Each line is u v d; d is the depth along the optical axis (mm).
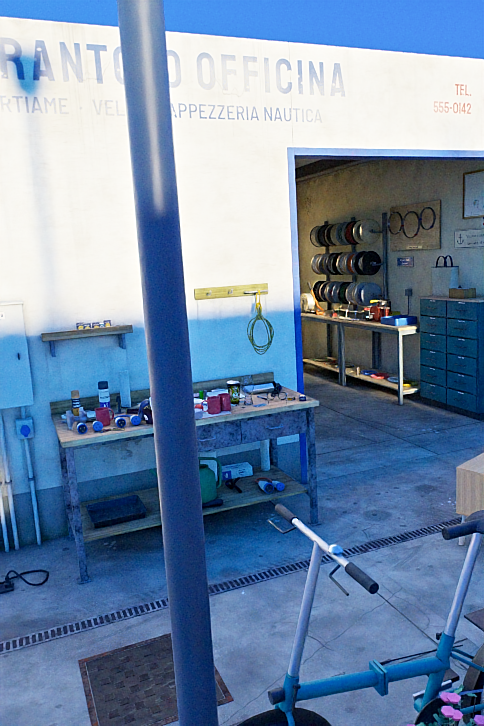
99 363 3963
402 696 2430
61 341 3849
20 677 2673
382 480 4699
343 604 3084
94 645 2867
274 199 4273
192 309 4156
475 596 3087
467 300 6019
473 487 3469
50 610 3180
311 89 4260
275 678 2574
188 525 1084
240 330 4318
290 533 3898
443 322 6395
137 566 3588
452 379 6372
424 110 4647
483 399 6097
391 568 3402
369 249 8132
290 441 4612
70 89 3655
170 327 1019
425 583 3232
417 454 5235
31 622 3080
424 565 3414
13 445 3828
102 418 3510
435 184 6780
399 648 2721
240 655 2734
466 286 6521
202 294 4148
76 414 3770
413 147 4657
